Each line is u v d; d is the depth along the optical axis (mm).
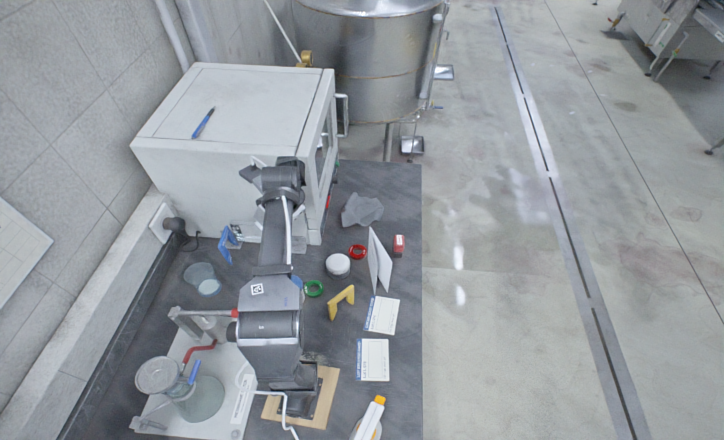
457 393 1684
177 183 933
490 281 2063
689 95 3315
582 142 2866
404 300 1023
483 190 2519
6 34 589
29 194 652
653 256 2186
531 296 2006
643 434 1588
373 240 985
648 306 1977
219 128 880
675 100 3260
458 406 1649
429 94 1958
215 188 937
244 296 538
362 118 1971
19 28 609
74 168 742
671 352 1819
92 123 777
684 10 3086
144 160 872
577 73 3539
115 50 823
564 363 1778
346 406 848
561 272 2107
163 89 1010
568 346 1831
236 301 1014
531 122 3066
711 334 1881
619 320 1924
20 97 621
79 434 790
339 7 1547
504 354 1802
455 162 2699
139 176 943
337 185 1307
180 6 1029
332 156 1199
